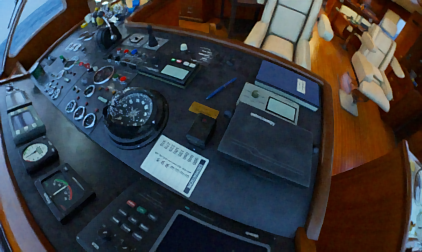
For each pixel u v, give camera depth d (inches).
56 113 15.61
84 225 7.15
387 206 17.80
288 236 11.97
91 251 5.51
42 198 6.42
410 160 17.16
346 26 79.44
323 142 16.16
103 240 6.50
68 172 9.39
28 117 10.71
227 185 14.15
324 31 31.00
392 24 30.27
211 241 9.60
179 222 10.28
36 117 11.52
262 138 13.48
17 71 23.84
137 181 12.11
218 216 11.79
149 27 19.91
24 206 4.47
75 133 14.48
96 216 7.73
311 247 10.09
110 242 6.71
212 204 13.26
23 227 3.43
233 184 14.22
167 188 13.62
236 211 13.07
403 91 47.83
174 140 15.87
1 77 18.11
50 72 20.72
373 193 24.01
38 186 6.50
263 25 44.15
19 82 16.42
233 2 58.66
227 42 23.18
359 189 29.79
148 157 14.76
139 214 9.49
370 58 49.94
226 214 12.91
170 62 19.75
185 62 19.65
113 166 13.25
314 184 14.45
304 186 11.42
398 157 19.43
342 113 66.49
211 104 18.21
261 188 14.16
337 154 55.43
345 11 101.03
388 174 21.23
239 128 13.79
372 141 60.17
